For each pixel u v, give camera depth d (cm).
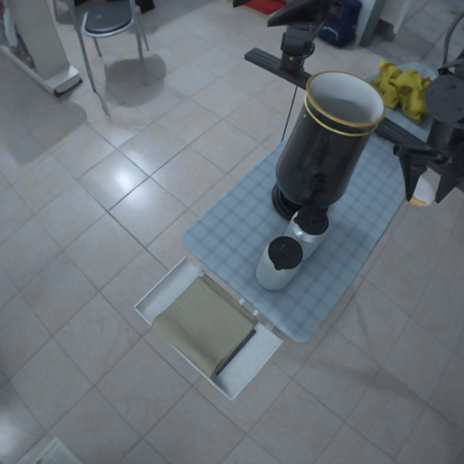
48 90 206.6
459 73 33.4
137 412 120.4
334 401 124.3
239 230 64.5
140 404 122.0
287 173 54.4
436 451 112.4
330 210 67.3
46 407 118.3
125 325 137.0
